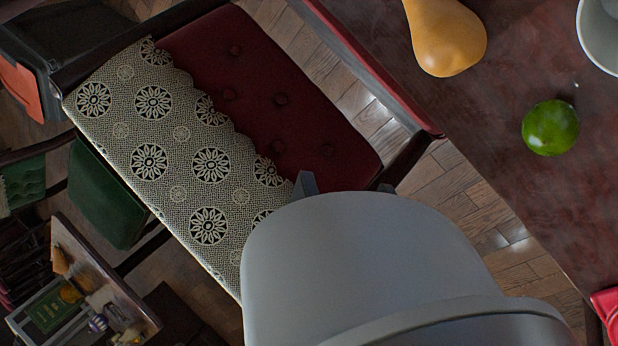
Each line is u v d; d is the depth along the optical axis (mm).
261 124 648
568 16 342
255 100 659
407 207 115
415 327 69
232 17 697
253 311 97
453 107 450
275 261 101
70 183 1837
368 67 756
